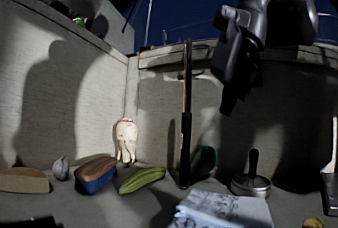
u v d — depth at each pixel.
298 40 0.162
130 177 0.294
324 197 0.131
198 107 0.472
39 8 0.198
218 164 0.426
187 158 0.335
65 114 0.338
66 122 0.342
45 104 0.268
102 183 0.300
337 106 0.212
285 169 0.320
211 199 0.246
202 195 0.266
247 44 0.250
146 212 0.219
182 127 0.343
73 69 0.358
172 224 0.179
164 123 0.523
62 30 0.296
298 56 0.302
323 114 0.254
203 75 0.472
